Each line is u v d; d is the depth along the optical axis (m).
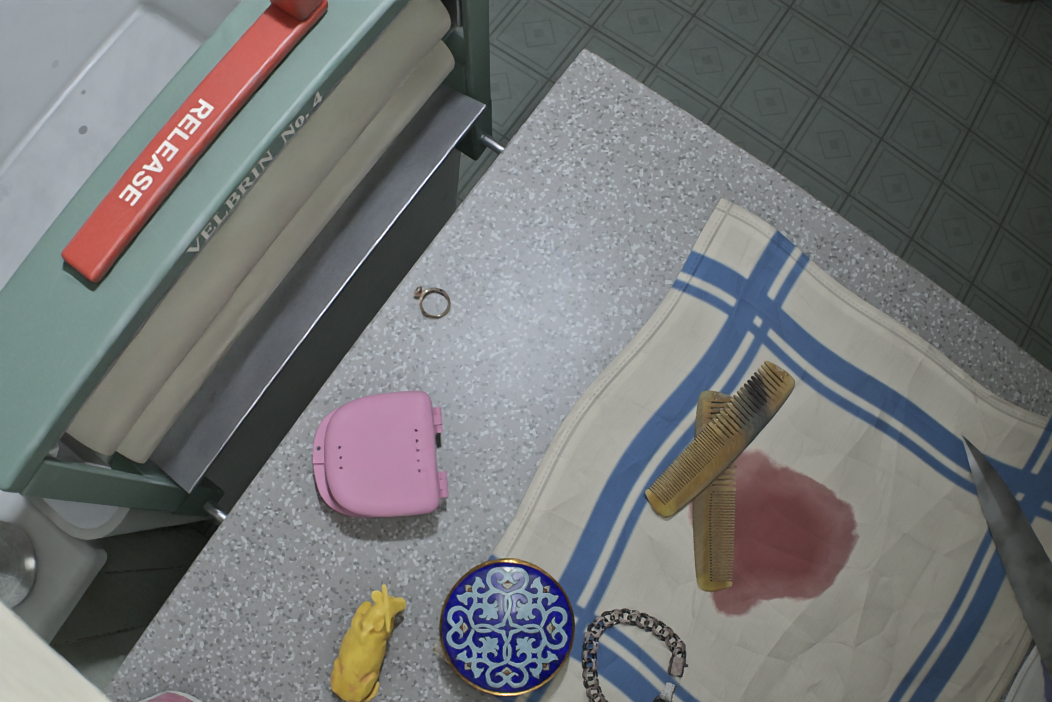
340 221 0.593
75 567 0.573
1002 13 1.676
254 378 0.563
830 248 0.581
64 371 0.373
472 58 0.564
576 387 0.557
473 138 0.679
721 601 0.530
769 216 0.585
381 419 0.509
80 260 0.373
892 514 0.543
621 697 0.516
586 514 0.540
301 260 0.588
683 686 0.518
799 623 0.527
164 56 1.000
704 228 0.581
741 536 0.538
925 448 0.553
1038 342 1.518
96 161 0.969
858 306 0.572
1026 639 0.525
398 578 0.529
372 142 0.542
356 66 0.488
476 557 0.533
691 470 0.541
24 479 0.372
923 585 0.533
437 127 0.605
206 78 0.394
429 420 0.512
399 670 0.517
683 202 0.586
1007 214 1.572
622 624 0.526
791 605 0.530
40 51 0.915
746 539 0.538
